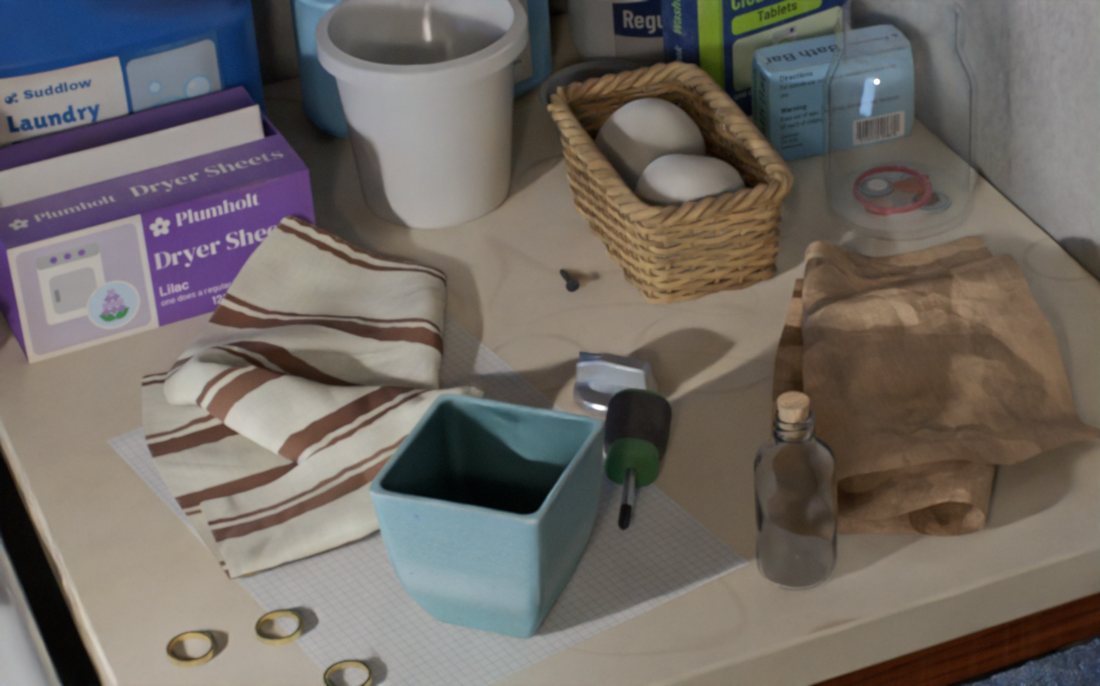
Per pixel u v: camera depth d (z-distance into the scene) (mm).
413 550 1324
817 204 1678
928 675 1404
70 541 1443
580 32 1824
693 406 1510
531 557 1297
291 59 1850
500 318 1594
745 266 1597
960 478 1407
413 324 1570
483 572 1315
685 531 1417
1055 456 1452
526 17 1656
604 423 1347
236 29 1694
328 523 1416
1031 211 1650
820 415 1467
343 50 1684
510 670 1335
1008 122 1648
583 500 1342
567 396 1525
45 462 1503
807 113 1706
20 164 1624
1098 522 1403
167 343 1594
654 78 1690
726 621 1356
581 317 1590
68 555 1433
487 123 1652
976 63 1667
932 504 1395
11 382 1570
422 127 1635
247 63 1711
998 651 1415
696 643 1344
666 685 1323
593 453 1339
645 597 1375
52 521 1458
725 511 1430
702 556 1400
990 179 1689
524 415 1362
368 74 1611
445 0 1704
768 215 1576
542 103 1804
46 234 1555
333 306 1613
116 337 1601
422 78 1605
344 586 1397
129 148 1600
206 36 1679
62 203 1583
